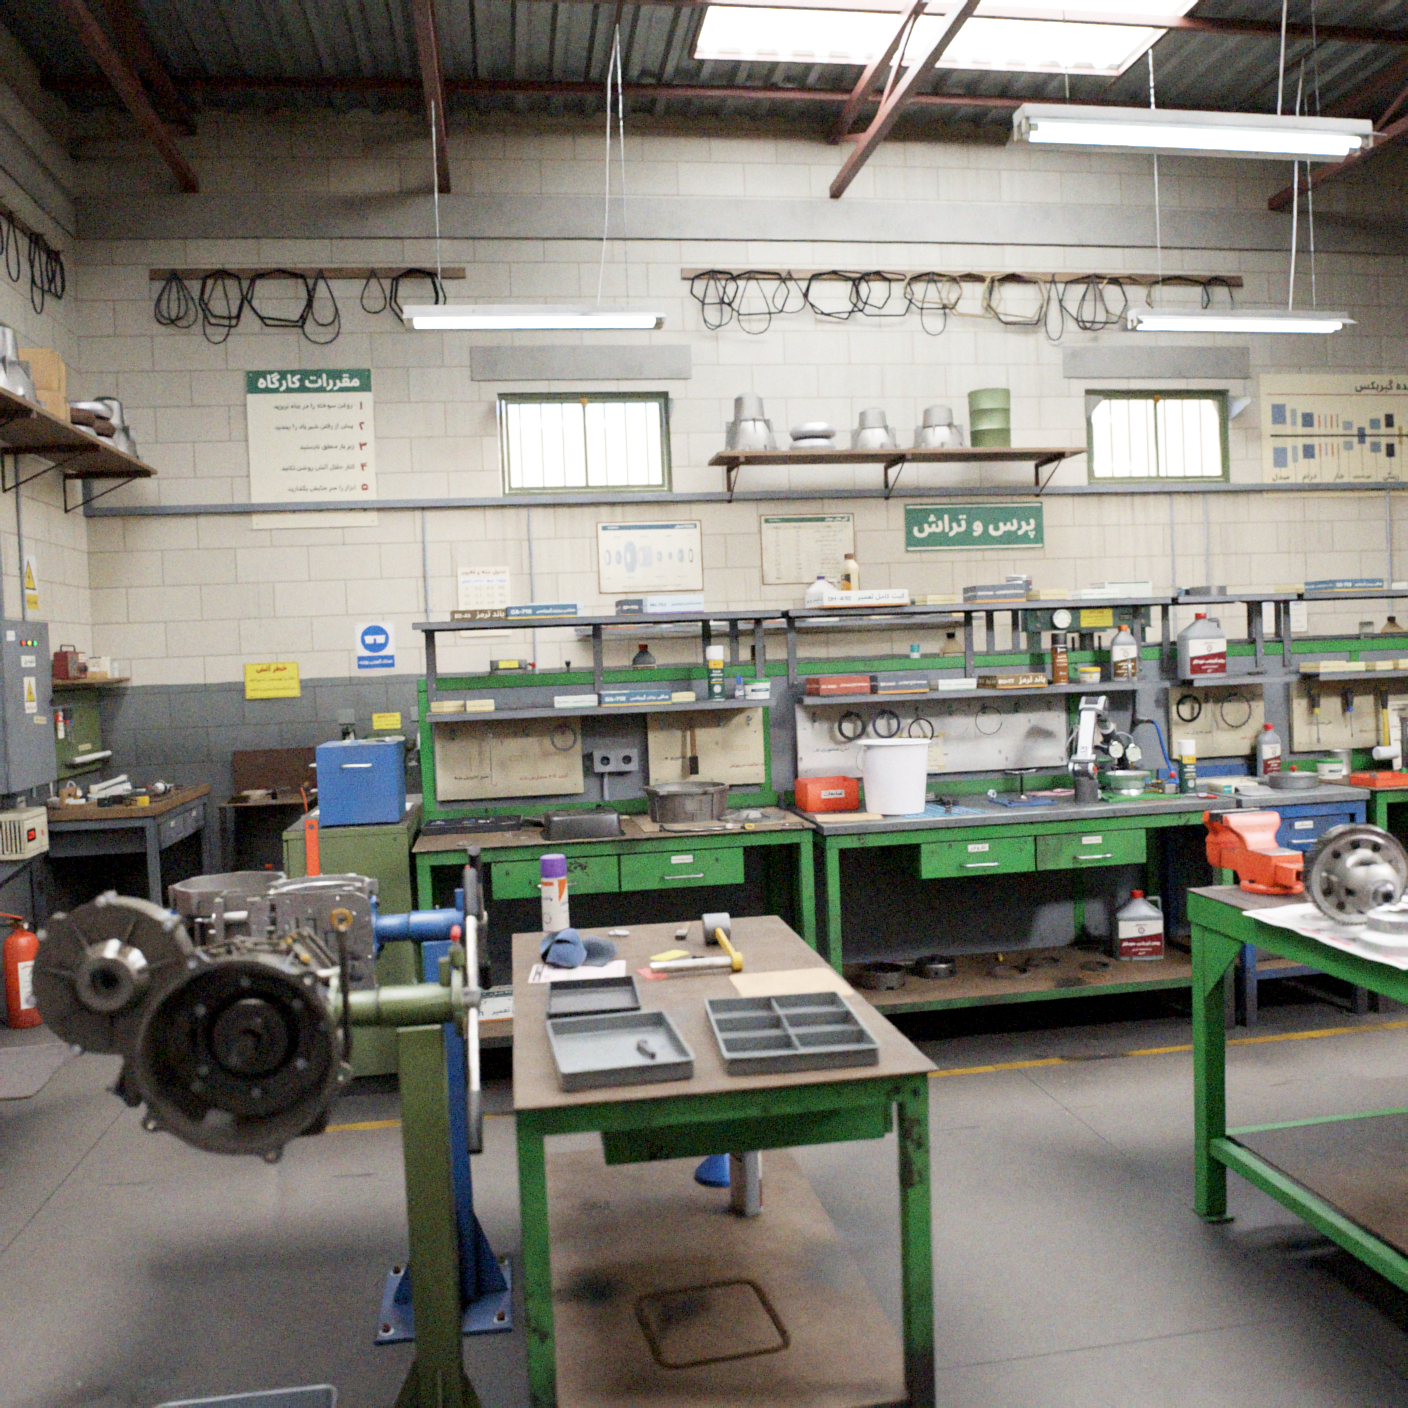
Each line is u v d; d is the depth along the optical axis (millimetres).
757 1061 2114
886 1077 2107
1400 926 2493
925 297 7676
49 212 6488
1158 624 7972
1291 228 8014
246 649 7134
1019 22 6473
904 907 5210
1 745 5287
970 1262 3057
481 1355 2725
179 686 7084
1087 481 7902
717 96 6983
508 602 7339
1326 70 7058
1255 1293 2835
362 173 7150
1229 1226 3171
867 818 4590
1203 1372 2536
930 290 7680
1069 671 5285
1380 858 2725
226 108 6978
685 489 7488
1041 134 4031
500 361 7294
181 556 7064
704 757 5029
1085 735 4854
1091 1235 3165
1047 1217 3279
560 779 4945
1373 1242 2612
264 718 7160
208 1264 3184
